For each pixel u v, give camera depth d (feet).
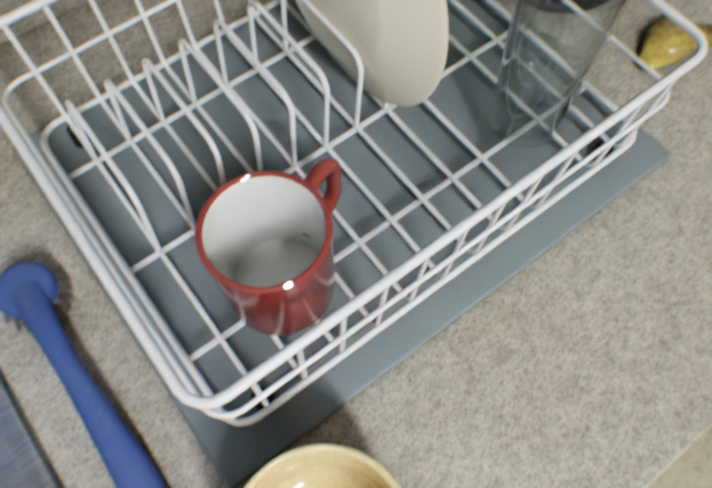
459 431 1.468
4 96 1.539
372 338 1.541
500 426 1.473
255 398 1.236
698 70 1.901
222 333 1.478
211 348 1.531
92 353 1.547
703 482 4.244
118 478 1.366
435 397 1.501
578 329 1.569
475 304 1.583
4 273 1.504
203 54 1.811
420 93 1.492
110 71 1.907
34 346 1.555
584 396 1.501
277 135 1.786
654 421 1.476
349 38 1.500
